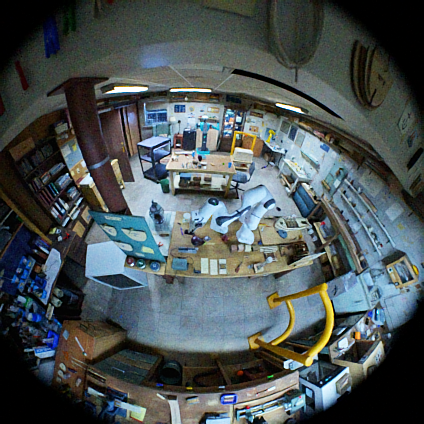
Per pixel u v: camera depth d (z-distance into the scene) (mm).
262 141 4438
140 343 902
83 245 1393
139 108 3906
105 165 342
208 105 3954
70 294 917
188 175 3117
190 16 57
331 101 160
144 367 476
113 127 2133
